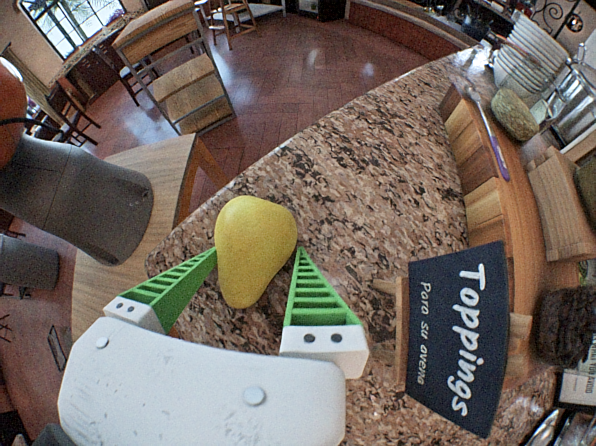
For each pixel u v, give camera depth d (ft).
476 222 0.528
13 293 3.445
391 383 0.445
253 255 0.409
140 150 1.345
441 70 0.917
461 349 0.204
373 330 0.507
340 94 4.927
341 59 5.646
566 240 0.257
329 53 5.830
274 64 5.684
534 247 0.359
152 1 4.947
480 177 0.513
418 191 0.635
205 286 0.577
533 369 0.229
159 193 1.180
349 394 0.446
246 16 6.673
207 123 4.588
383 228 0.602
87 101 6.685
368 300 0.537
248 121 4.743
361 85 5.063
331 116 0.767
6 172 0.275
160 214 1.128
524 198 0.415
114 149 5.073
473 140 0.539
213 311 0.551
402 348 0.329
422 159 0.678
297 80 5.244
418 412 0.392
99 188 0.768
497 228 0.422
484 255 0.203
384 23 5.918
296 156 0.705
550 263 0.330
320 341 0.201
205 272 0.432
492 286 0.181
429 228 0.591
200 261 0.419
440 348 0.247
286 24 7.258
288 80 5.269
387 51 5.939
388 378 0.452
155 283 0.332
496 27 4.900
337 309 0.255
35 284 2.722
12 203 0.333
